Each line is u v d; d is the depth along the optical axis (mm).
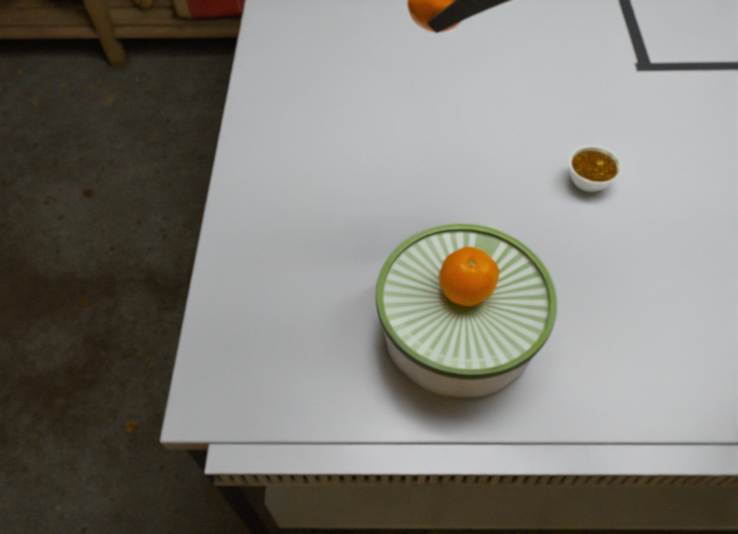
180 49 2256
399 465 659
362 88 964
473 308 678
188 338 738
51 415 1529
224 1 2065
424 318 669
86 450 1482
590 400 692
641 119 923
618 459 661
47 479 1447
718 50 1003
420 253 712
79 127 2052
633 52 1002
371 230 819
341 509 1187
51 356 1614
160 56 2237
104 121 2066
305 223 826
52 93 2139
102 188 1912
